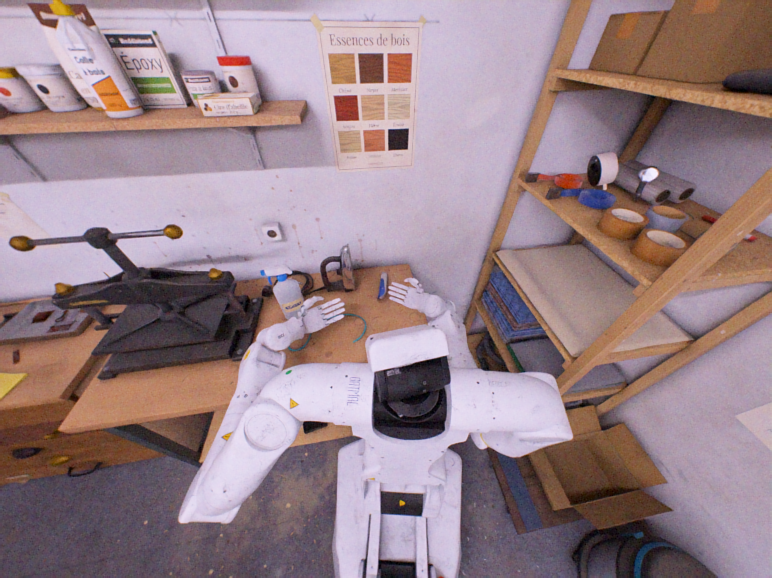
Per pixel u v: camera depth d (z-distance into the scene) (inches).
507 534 47.74
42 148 30.75
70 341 38.03
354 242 47.28
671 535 43.22
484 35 30.03
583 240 53.80
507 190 44.83
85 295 29.91
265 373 26.90
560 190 34.89
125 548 46.24
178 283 31.03
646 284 24.12
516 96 34.95
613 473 48.25
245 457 16.29
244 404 24.12
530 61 32.47
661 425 42.89
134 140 31.62
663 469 43.33
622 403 49.24
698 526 39.31
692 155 35.30
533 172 39.18
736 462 34.31
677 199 34.35
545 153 41.25
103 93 22.53
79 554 45.69
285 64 29.02
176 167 34.36
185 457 46.05
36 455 43.43
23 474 47.91
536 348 49.93
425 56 30.49
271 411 15.86
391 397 14.93
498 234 48.72
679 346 36.30
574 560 44.59
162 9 24.89
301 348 37.59
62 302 30.04
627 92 36.85
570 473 50.35
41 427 37.40
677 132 36.63
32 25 24.32
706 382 36.49
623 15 27.16
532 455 45.03
